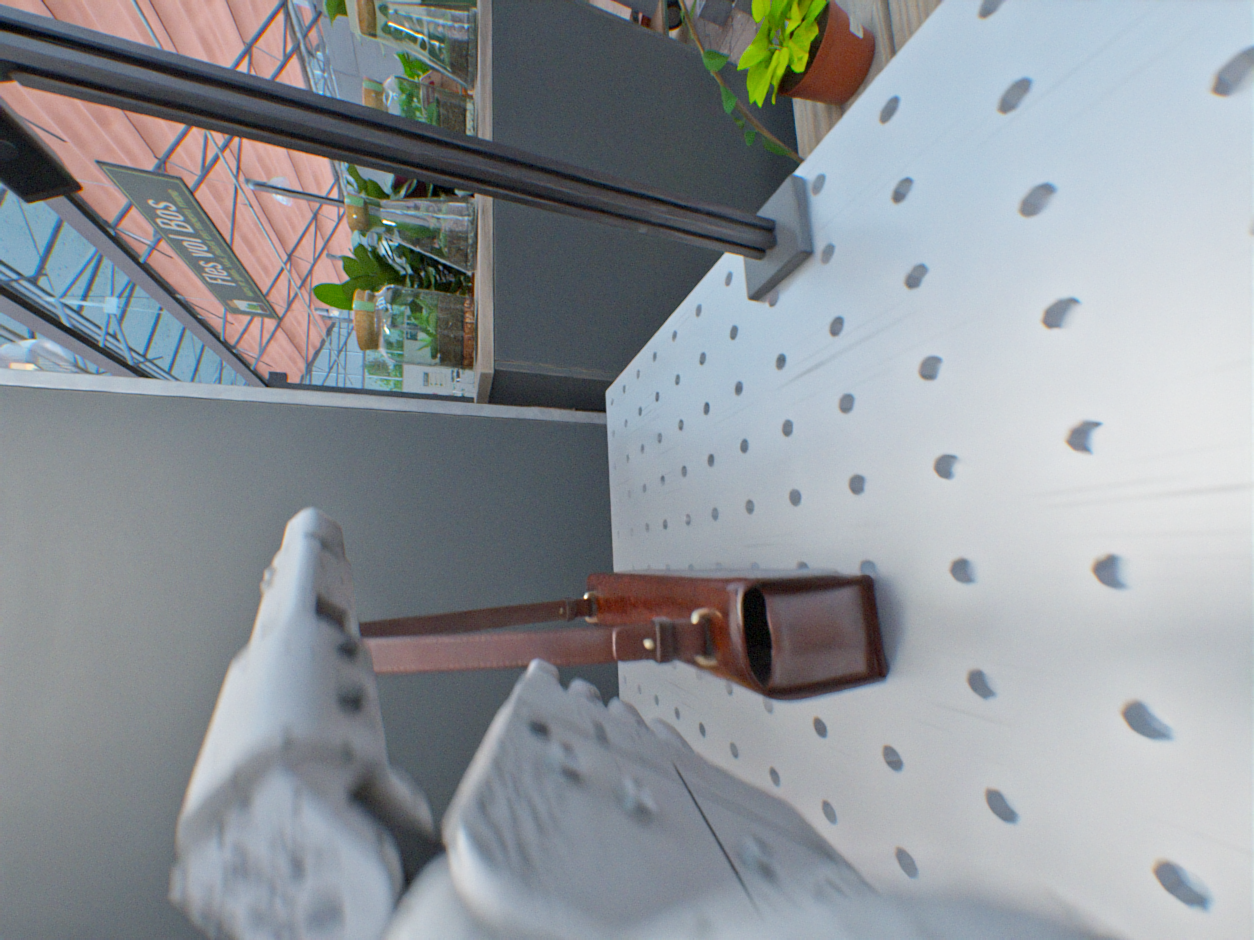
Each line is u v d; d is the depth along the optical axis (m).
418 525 0.788
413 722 0.741
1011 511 0.193
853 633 0.235
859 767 0.263
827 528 0.287
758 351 0.354
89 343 2.283
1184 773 0.147
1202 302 0.144
